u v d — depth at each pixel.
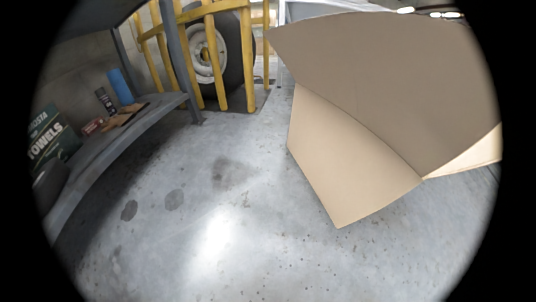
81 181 0.166
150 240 0.264
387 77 0.082
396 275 0.165
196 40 0.698
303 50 0.181
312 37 0.133
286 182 0.445
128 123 0.394
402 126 0.101
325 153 0.322
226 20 0.552
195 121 0.747
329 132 0.289
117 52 0.442
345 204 0.269
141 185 0.409
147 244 0.252
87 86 0.346
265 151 0.564
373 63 0.086
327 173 0.328
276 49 0.274
